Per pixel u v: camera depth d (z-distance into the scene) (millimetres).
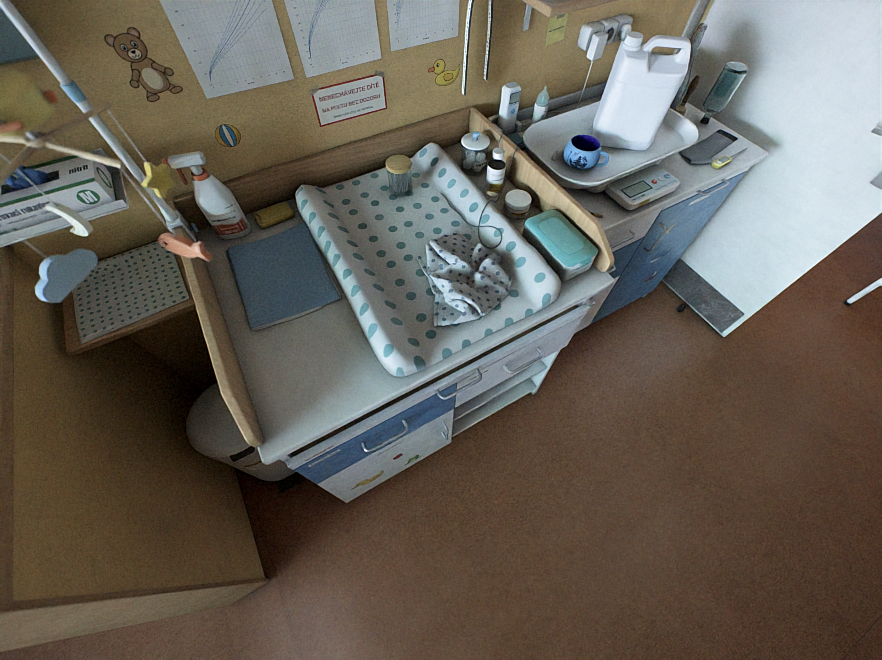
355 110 1101
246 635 1339
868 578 1458
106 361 1105
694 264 1965
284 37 891
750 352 1962
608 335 2001
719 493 1607
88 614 736
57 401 857
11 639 643
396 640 1339
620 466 1658
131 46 774
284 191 1153
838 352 1971
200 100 900
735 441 1722
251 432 751
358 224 1100
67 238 976
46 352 895
